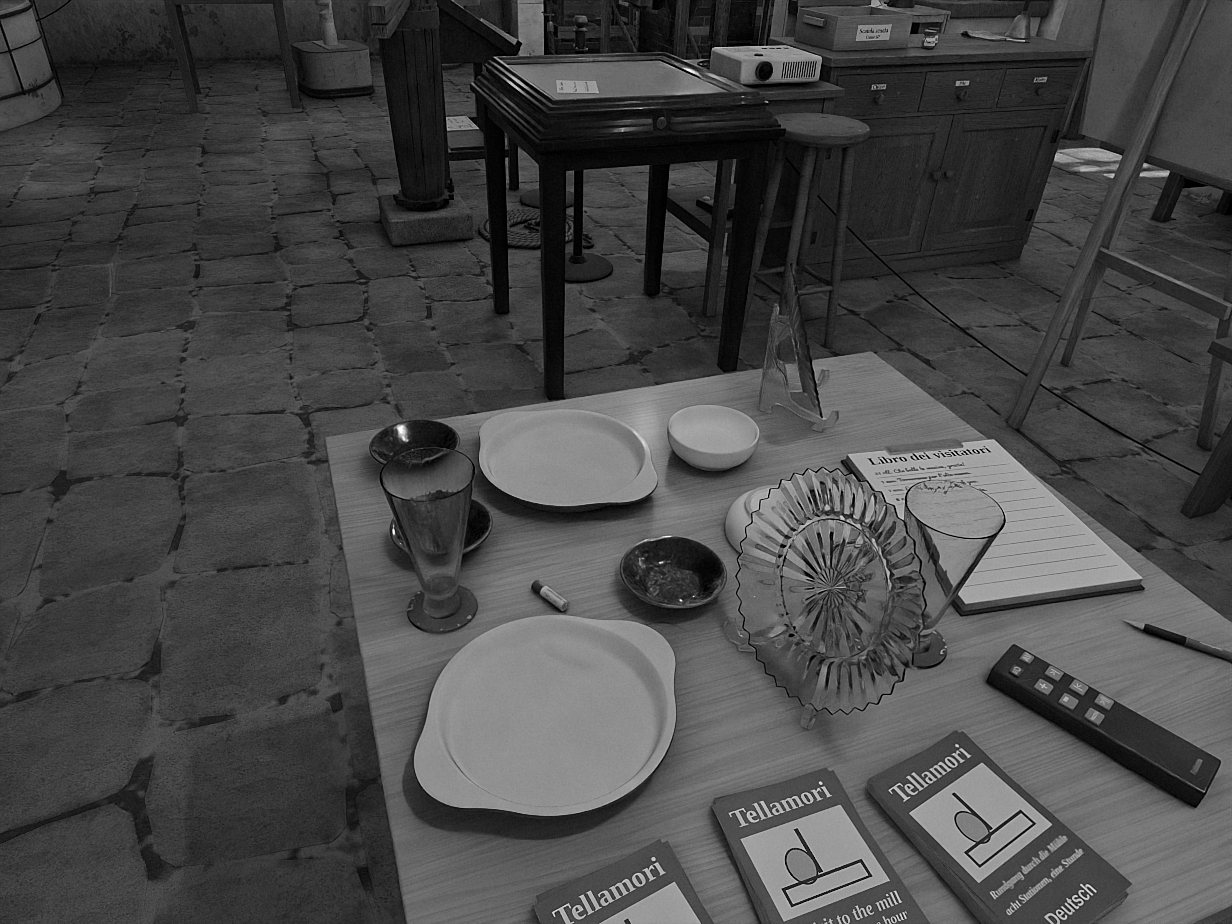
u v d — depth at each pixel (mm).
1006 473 995
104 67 6557
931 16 4779
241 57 6902
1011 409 2647
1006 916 563
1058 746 693
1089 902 572
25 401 2494
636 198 4293
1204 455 2465
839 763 672
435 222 3615
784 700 723
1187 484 2337
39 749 1523
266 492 2168
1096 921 575
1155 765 660
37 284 3182
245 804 1448
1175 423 2610
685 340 2979
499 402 2580
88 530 2025
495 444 1003
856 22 2984
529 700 705
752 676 743
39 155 4571
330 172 4484
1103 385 2800
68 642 1732
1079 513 957
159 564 1936
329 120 5408
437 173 3602
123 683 1651
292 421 2454
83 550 1966
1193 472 2280
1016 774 669
